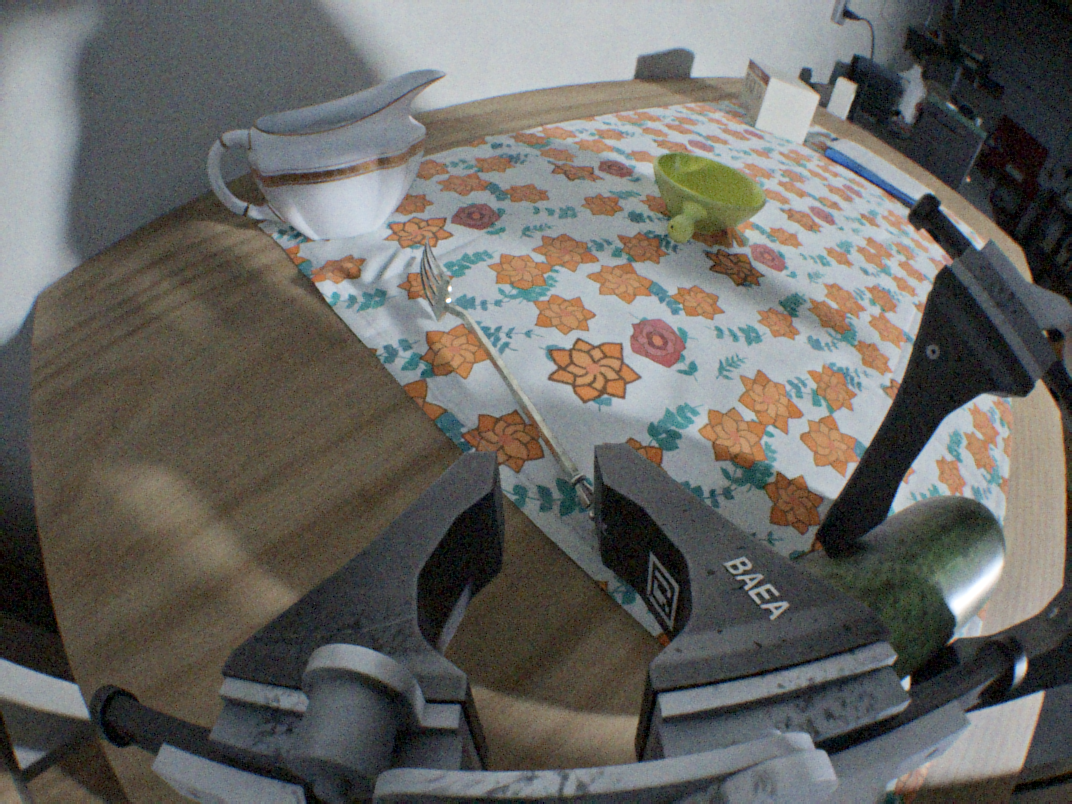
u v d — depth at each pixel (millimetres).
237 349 192
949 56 1818
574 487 165
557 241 255
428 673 63
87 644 105
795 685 54
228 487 152
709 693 56
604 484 111
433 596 91
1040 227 3292
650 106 447
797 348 222
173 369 182
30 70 113
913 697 50
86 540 128
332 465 163
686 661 61
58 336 188
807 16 681
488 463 123
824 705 51
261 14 218
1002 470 187
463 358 196
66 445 150
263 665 61
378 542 93
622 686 126
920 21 1351
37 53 110
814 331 232
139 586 123
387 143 198
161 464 153
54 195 186
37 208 180
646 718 61
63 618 107
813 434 189
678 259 256
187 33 190
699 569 80
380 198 223
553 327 212
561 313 218
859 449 186
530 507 159
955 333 89
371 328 204
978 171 1254
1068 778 67
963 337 87
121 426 160
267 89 268
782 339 225
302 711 55
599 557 150
